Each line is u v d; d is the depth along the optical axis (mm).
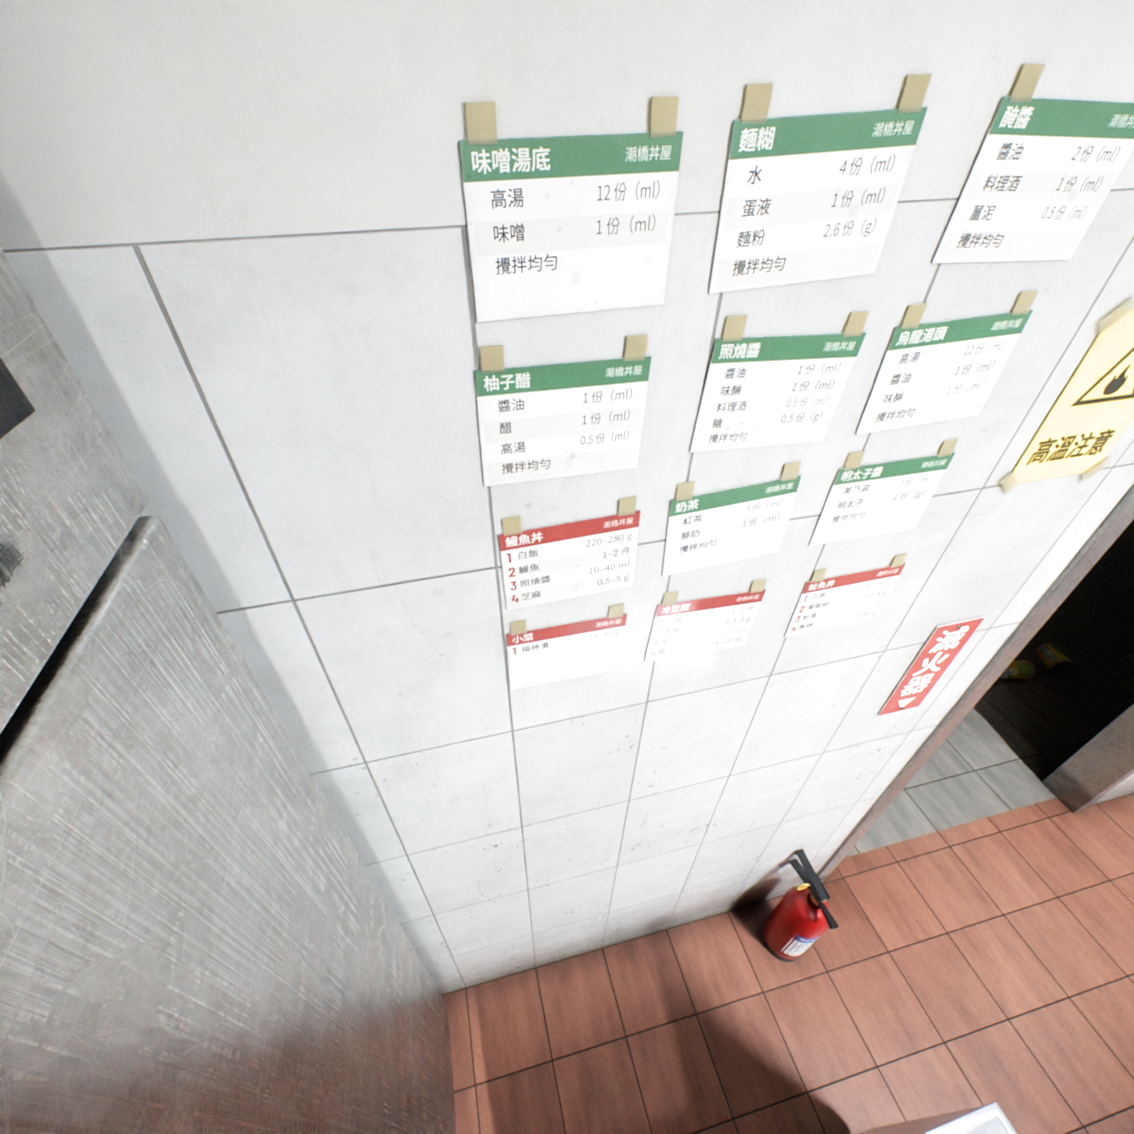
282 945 451
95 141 287
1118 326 528
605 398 449
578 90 320
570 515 521
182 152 298
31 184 292
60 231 307
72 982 235
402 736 683
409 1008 896
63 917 235
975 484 631
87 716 270
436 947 1210
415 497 469
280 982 436
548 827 951
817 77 344
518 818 902
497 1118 1272
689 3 307
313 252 340
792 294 431
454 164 329
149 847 301
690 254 394
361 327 374
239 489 428
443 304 377
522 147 330
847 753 1051
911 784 1890
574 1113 1276
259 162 308
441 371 406
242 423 396
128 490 343
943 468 598
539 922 1265
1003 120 383
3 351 259
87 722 269
